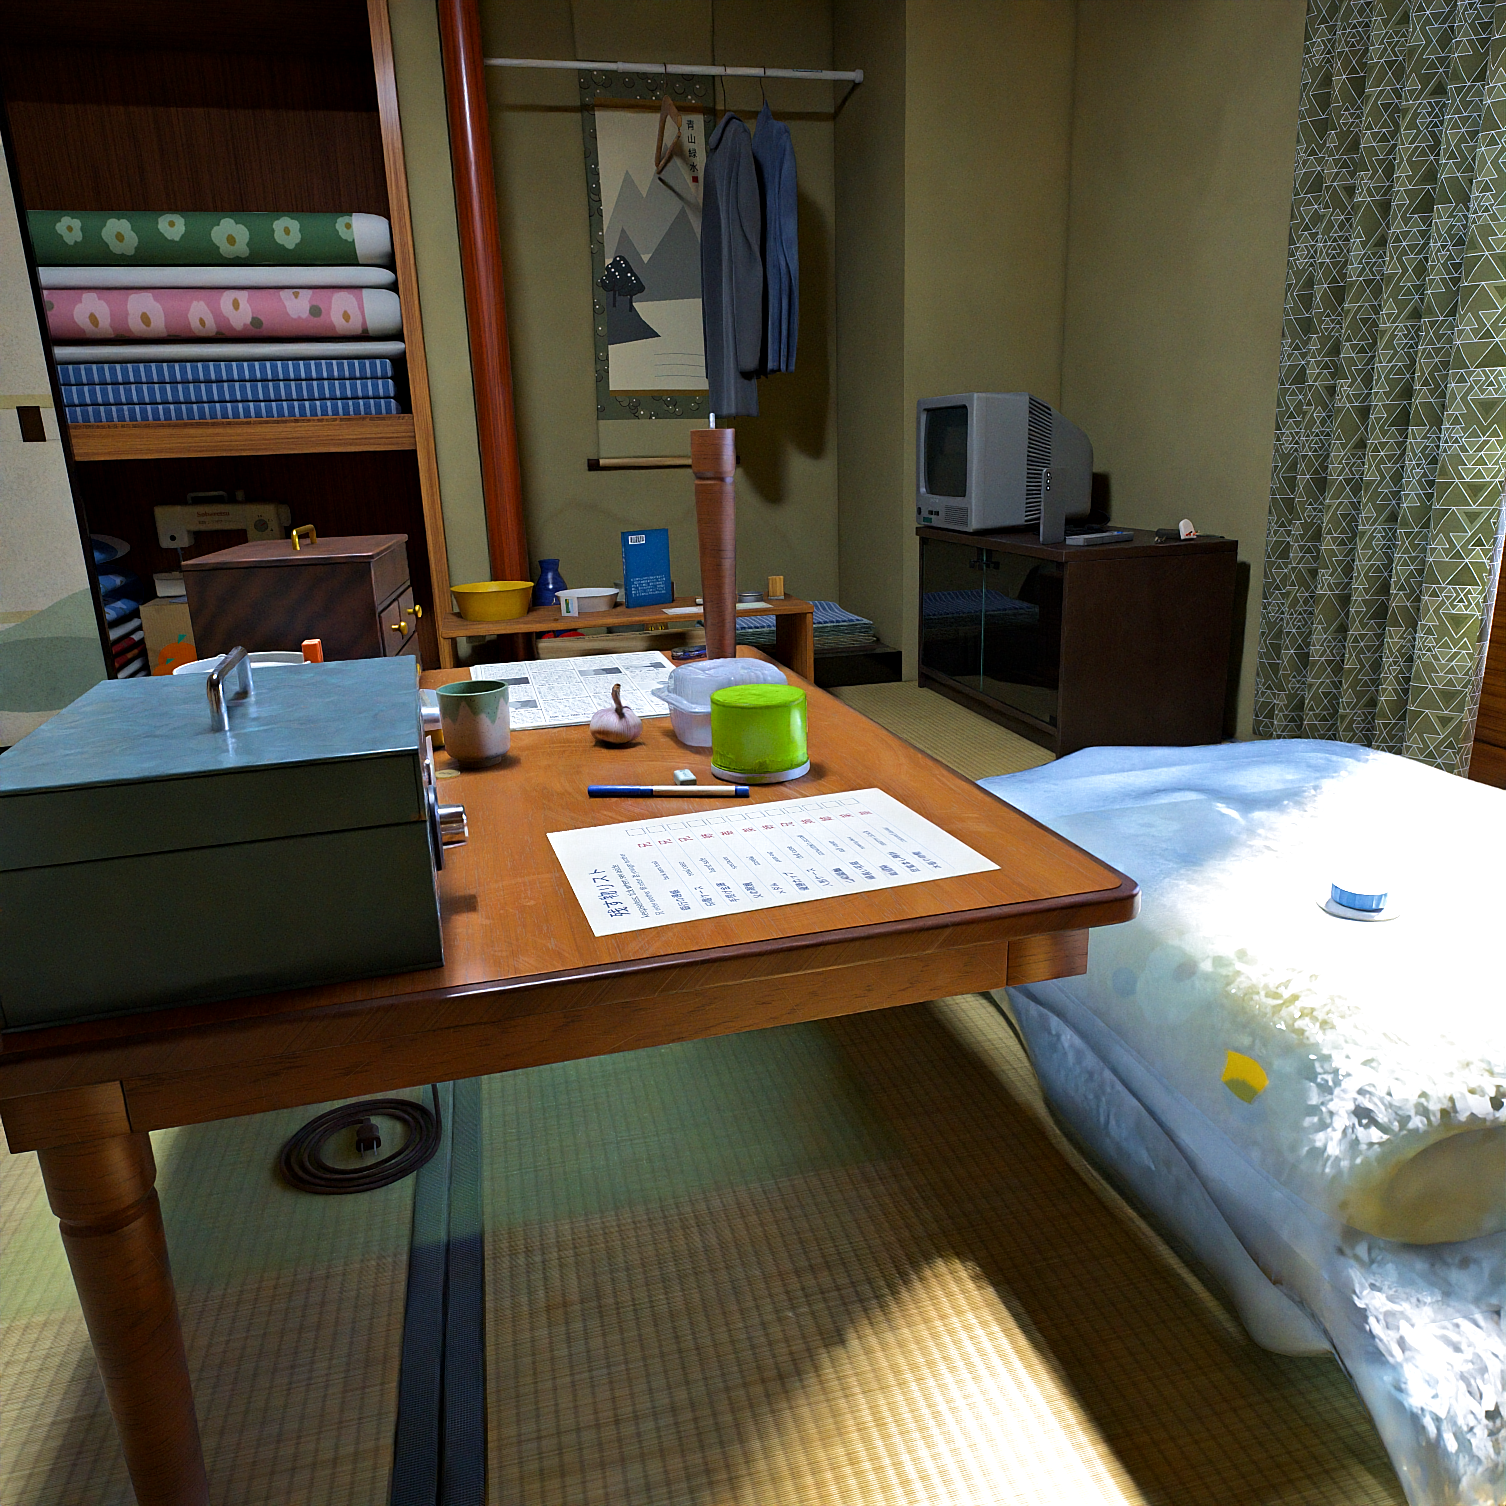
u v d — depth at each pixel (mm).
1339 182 2011
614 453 3564
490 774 1097
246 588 1245
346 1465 808
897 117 2989
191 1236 1054
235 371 2890
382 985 666
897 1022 1394
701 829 916
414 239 2839
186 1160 1169
